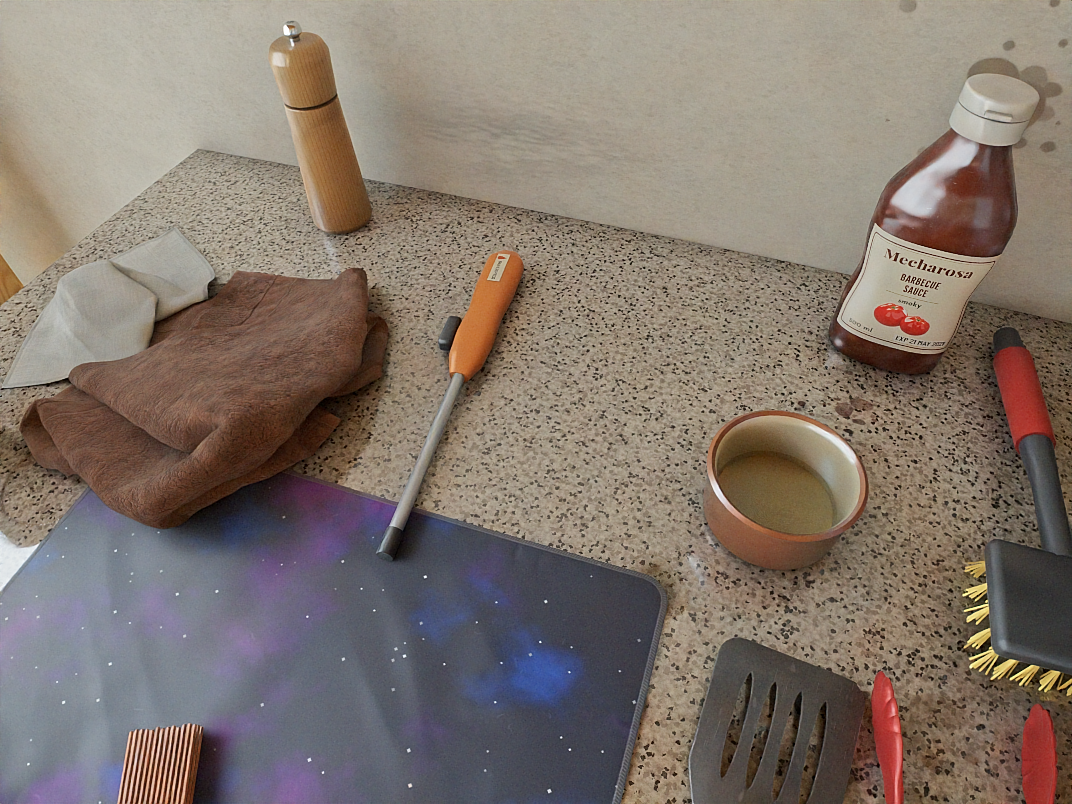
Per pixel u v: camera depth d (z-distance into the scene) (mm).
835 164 513
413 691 360
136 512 403
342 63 603
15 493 451
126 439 454
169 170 794
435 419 468
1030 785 316
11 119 830
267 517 433
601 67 524
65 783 332
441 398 496
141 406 450
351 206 613
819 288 563
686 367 509
